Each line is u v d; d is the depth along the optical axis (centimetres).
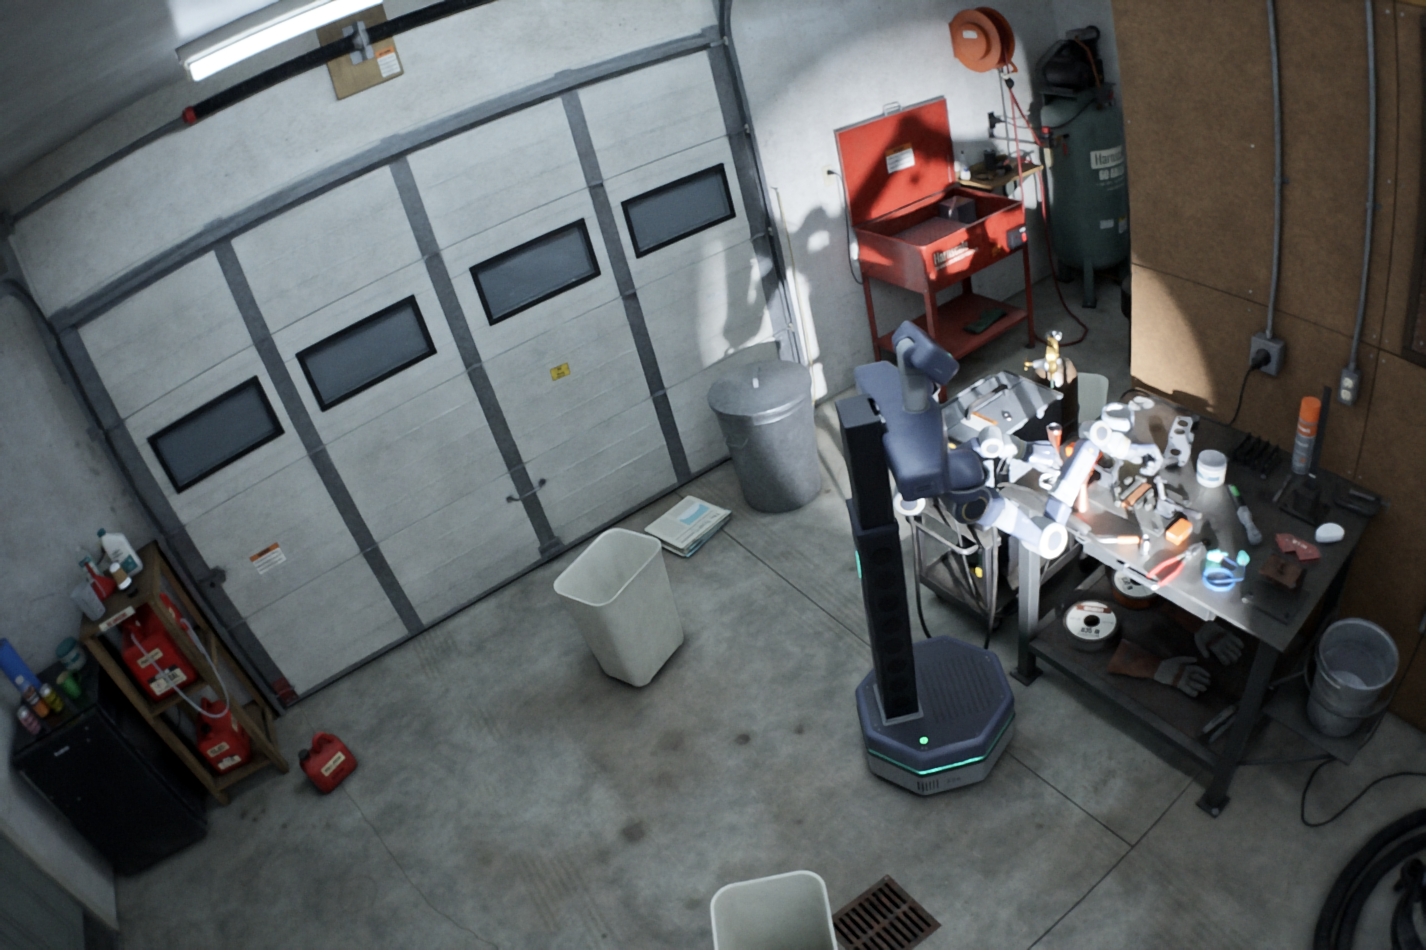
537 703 331.8
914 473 182.3
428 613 382.1
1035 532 199.5
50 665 283.5
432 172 309.7
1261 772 221.4
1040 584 306.4
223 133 261.1
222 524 311.3
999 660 267.6
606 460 405.5
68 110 159.3
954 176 459.6
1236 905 188.3
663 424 415.3
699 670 328.7
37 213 227.4
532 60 317.2
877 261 431.9
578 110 331.7
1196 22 183.0
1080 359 448.9
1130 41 205.9
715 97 362.6
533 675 345.9
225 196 271.2
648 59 333.0
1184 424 246.1
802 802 267.0
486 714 332.0
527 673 347.6
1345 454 205.0
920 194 451.2
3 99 98.6
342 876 271.4
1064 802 239.5
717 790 278.9
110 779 257.6
